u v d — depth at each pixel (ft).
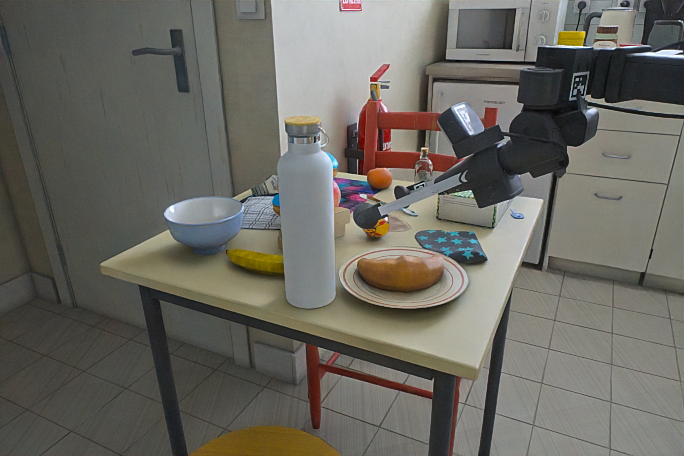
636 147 6.534
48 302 7.106
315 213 2.165
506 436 4.775
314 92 4.830
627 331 6.294
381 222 2.969
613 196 6.870
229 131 4.654
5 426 4.973
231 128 4.631
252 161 4.662
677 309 6.735
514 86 6.910
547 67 1.916
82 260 6.477
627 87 1.825
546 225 7.844
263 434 2.903
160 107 4.931
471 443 4.704
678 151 6.345
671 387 5.359
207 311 2.743
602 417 4.981
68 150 5.795
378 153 5.002
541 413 5.042
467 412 5.066
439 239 3.014
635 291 7.175
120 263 2.805
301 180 2.097
